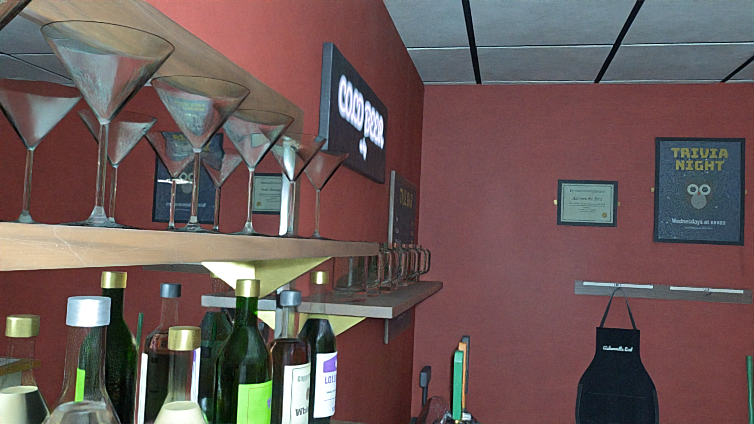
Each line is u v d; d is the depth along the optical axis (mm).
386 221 2649
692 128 3377
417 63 3237
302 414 1054
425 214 3618
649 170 3405
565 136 3498
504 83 3554
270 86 1321
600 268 3422
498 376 3488
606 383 3313
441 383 3544
